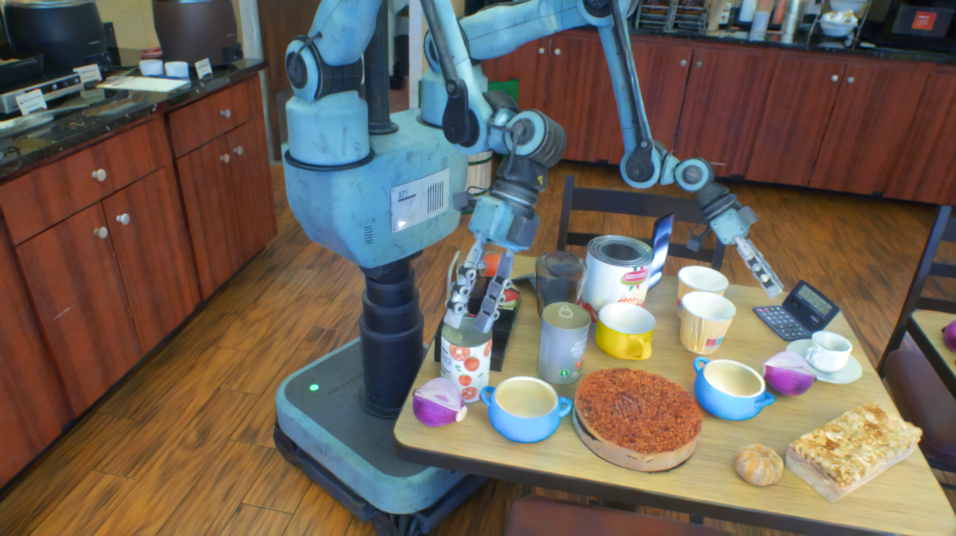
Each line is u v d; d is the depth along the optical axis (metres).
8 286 1.479
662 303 1.212
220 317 2.384
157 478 1.698
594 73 3.642
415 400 0.861
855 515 0.783
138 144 1.829
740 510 0.788
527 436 0.838
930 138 3.442
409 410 0.916
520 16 1.222
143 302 1.953
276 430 1.733
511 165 0.805
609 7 1.118
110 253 1.779
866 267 3.018
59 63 1.967
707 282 1.180
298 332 2.325
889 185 3.609
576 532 1.047
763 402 0.887
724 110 3.596
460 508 1.666
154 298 2.003
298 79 1.075
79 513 1.584
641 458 0.819
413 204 1.315
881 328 2.542
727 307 1.074
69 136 1.542
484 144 0.860
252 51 3.493
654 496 0.805
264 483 1.704
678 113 3.656
